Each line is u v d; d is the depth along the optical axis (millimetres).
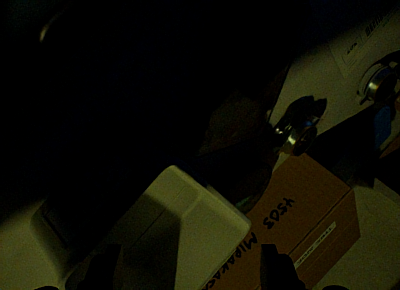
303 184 605
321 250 636
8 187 366
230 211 513
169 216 520
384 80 622
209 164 521
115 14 380
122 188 370
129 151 380
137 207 476
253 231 597
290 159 623
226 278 583
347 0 516
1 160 362
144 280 524
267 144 575
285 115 556
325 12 503
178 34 391
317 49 532
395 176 941
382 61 649
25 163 364
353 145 688
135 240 505
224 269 587
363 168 822
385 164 862
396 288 871
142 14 371
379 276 887
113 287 254
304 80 550
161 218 513
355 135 684
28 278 436
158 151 377
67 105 364
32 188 382
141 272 529
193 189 522
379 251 902
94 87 367
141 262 533
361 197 890
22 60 450
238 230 515
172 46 394
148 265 532
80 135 383
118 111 395
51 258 372
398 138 833
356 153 711
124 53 368
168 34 384
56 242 375
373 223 923
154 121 429
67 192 387
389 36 623
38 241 385
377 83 624
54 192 394
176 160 368
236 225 517
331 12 510
